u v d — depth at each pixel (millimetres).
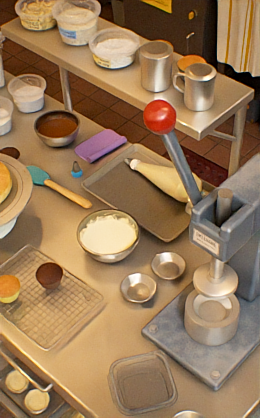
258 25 2705
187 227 1715
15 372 2156
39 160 1913
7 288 1514
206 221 1199
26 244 1691
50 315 1536
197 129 1374
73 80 3726
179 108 1424
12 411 2084
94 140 1959
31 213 1766
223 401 1374
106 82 1500
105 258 1585
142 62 1429
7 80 2195
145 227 1687
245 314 1492
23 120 2045
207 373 1392
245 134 3357
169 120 967
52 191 1823
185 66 1462
